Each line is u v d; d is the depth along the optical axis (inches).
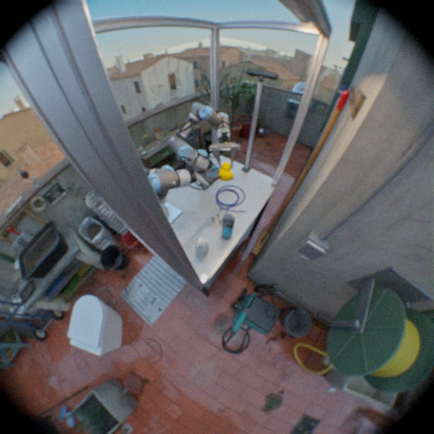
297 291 41.74
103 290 58.18
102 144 3.16
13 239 34.60
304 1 4.92
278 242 30.46
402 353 8.85
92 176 3.11
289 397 34.89
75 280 54.66
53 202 44.86
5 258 32.14
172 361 44.42
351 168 12.20
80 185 52.54
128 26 10.37
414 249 11.01
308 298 40.25
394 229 12.13
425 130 5.17
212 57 24.11
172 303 56.71
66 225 50.81
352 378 25.34
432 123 4.47
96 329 35.98
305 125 107.64
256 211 36.47
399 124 6.66
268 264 41.12
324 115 91.49
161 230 7.07
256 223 61.03
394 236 12.53
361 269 19.48
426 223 8.71
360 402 27.36
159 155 65.79
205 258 30.46
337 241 19.77
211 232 33.61
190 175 20.69
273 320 36.66
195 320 53.23
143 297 57.59
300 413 30.45
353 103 12.36
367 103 8.47
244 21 15.42
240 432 28.49
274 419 30.48
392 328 10.12
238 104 88.39
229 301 57.12
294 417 29.87
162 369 42.51
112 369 40.43
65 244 43.59
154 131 65.02
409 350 8.52
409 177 8.30
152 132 68.83
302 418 29.10
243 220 35.15
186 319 53.40
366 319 14.90
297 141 123.12
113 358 42.98
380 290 15.62
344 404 28.79
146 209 5.75
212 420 31.72
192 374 41.92
